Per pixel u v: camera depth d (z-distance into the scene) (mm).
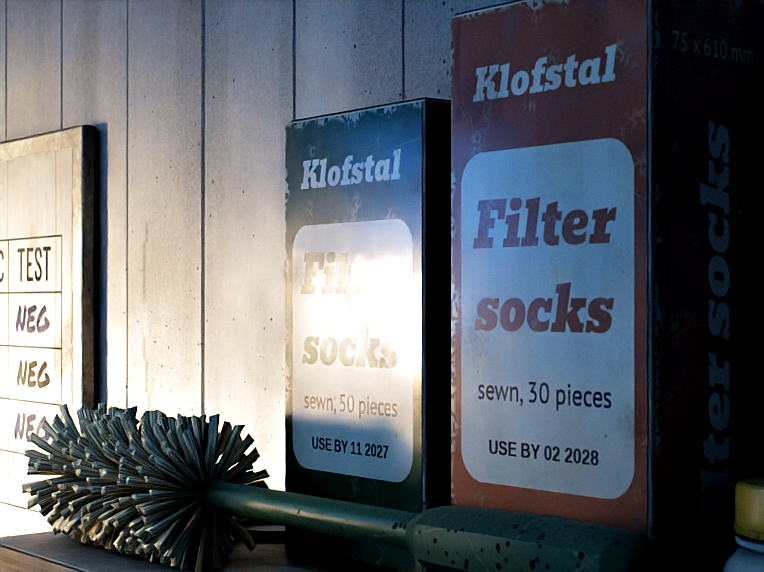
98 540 672
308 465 675
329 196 663
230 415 901
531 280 555
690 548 525
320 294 668
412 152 616
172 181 957
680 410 521
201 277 928
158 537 642
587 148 533
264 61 873
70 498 691
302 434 679
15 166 1116
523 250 558
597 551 457
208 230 922
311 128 675
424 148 612
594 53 531
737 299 544
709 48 533
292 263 686
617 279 522
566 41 541
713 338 534
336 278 659
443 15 742
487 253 573
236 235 896
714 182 535
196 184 933
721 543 537
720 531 537
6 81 1168
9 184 1125
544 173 550
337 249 658
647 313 512
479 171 577
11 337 1121
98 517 660
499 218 568
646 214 512
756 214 553
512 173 563
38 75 1119
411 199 617
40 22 1116
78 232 1033
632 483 516
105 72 1033
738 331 545
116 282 1019
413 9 761
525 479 557
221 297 910
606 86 526
